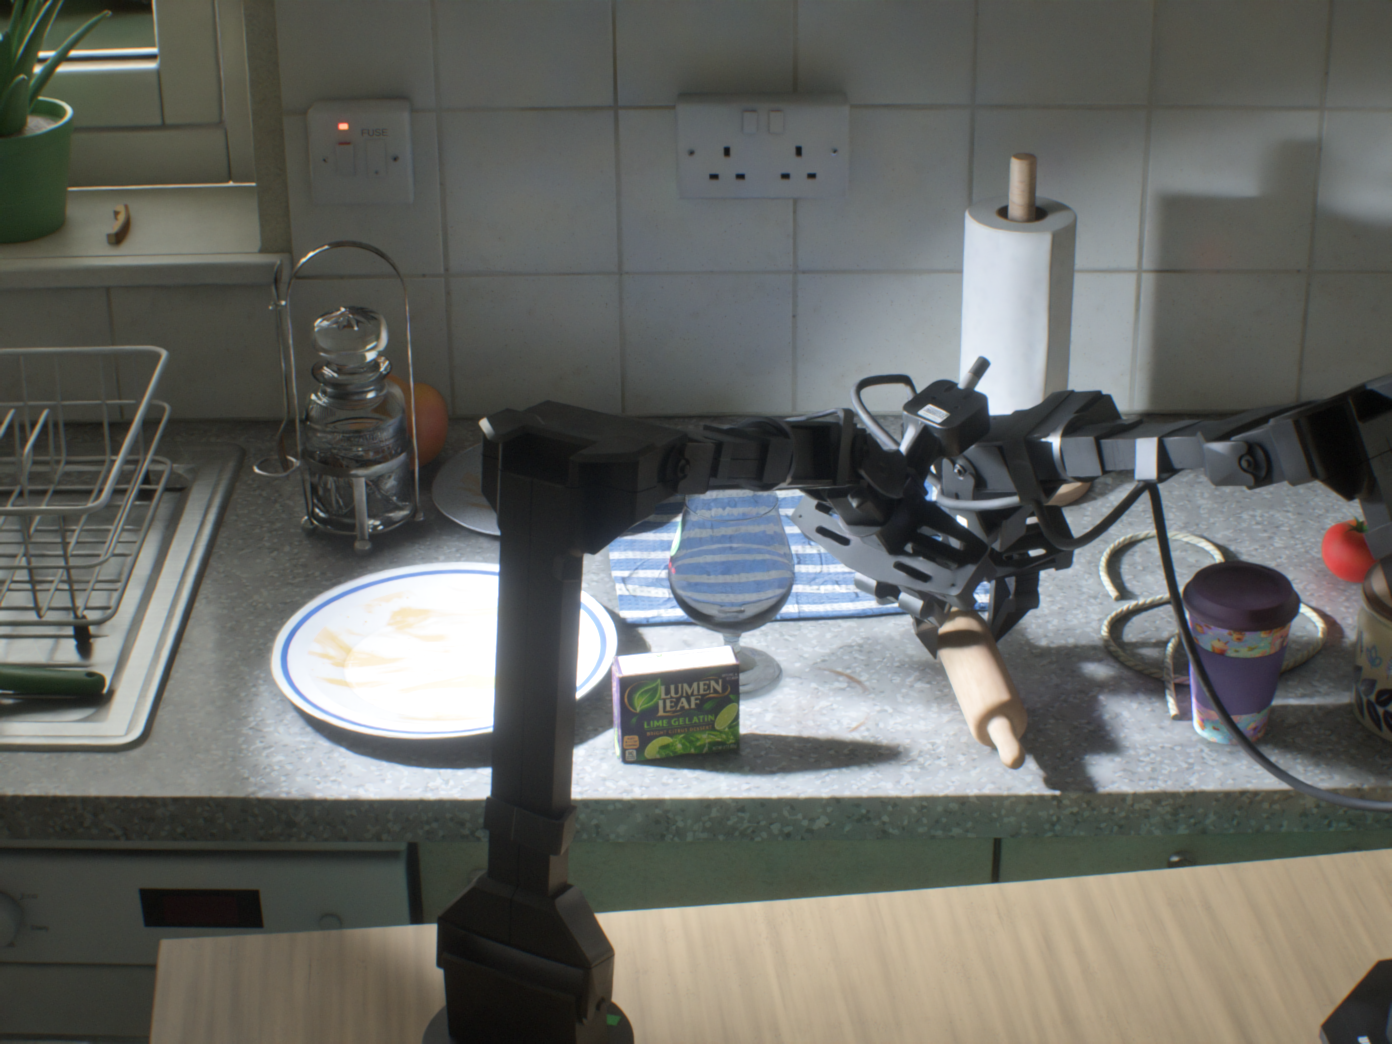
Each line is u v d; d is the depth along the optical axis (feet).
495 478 4.669
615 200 7.519
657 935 5.735
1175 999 5.509
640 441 4.580
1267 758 5.594
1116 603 6.831
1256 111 7.395
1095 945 5.684
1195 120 7.408
